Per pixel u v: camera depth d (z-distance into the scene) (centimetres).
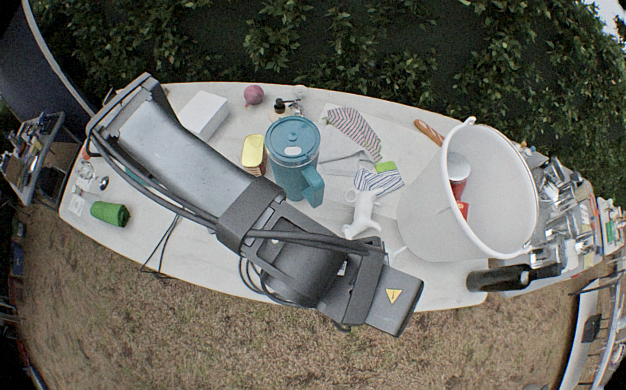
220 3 65.7
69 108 81.7
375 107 76.9
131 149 14.4
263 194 15.3
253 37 79.0
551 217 64.8
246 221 13.9
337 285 17.9
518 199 39.7
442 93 99.6
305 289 14.0
